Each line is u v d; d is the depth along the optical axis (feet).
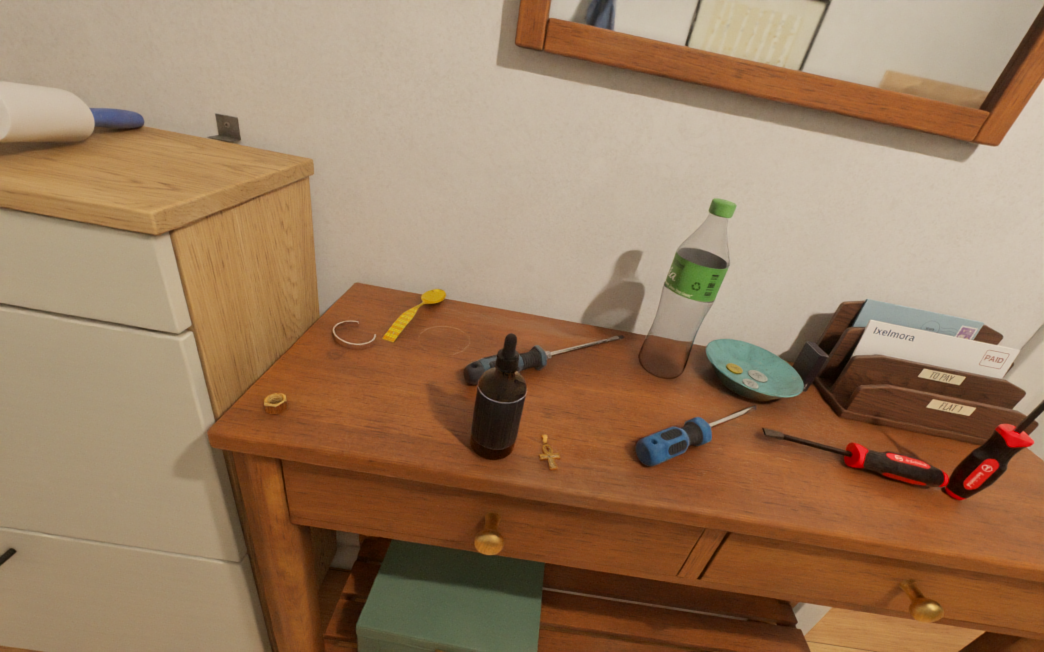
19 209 1.176
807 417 1.906
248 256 1.640
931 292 2.177
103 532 1.926
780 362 2.114
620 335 2.134
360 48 1.777
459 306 2.199
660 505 1.354
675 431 1.517
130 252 1.244
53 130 1.366
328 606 3.271
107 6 1.748
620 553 1.560
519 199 2.048
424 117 1.893
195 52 1.813
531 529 1.517
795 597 1.653
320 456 1.312
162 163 1.511
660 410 1.761
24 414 1.587
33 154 1.365
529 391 1.715
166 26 1.772
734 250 2.120
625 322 2.345
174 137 1.820
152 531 1.904
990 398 1.987
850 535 1.385
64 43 1.819
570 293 2.276
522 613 2.463
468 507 1.476
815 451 1.713
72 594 2.203
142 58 1.833
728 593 3.195
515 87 1.820
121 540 1.949
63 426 1.608
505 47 1.751
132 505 1.821
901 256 2.095
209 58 1.821
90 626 2.362
